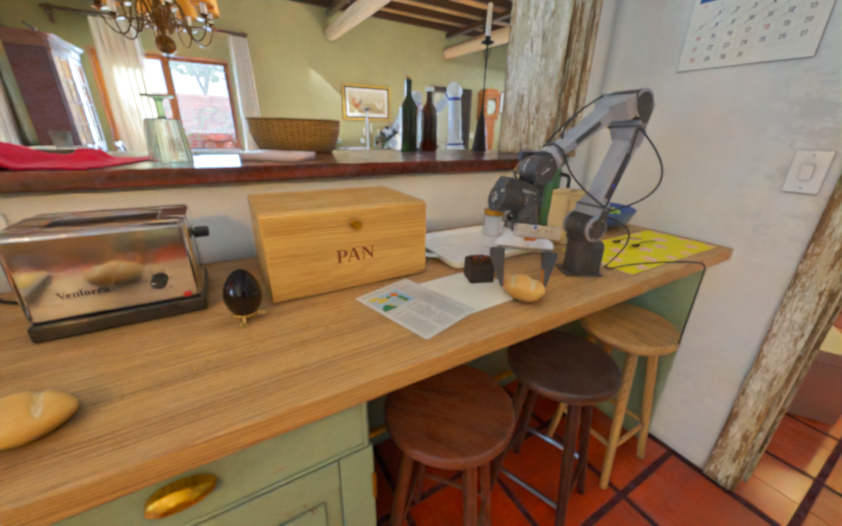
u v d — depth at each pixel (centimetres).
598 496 122.3
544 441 143.7
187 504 42.3
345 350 54.1
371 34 624.8
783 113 98.2
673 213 127.0
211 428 39.6
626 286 79.7
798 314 101.6
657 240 115.1
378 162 98.7
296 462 52.6
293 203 72.0
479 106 786.2
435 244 104.1
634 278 84.2
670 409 140.0
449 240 108.2
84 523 39.5
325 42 591.2
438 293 73.6
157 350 52.9
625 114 71.6
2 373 47.3
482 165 118.5
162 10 260.4
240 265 86.0
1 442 34.5
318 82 605.9
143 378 47.0
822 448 143.7
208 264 86.1
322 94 615.6
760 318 110.4
